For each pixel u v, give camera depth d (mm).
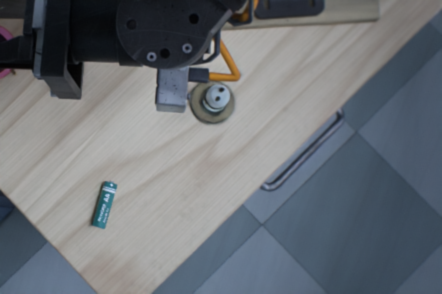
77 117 809
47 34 553
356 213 1686
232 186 799
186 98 625
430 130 1709
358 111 1715
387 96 1719
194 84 813
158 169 801
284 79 813
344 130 1710
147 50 480
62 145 805
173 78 629
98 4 557
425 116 1714
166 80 628
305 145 1706
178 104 623
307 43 818
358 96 1719
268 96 811
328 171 1698
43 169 802
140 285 786
